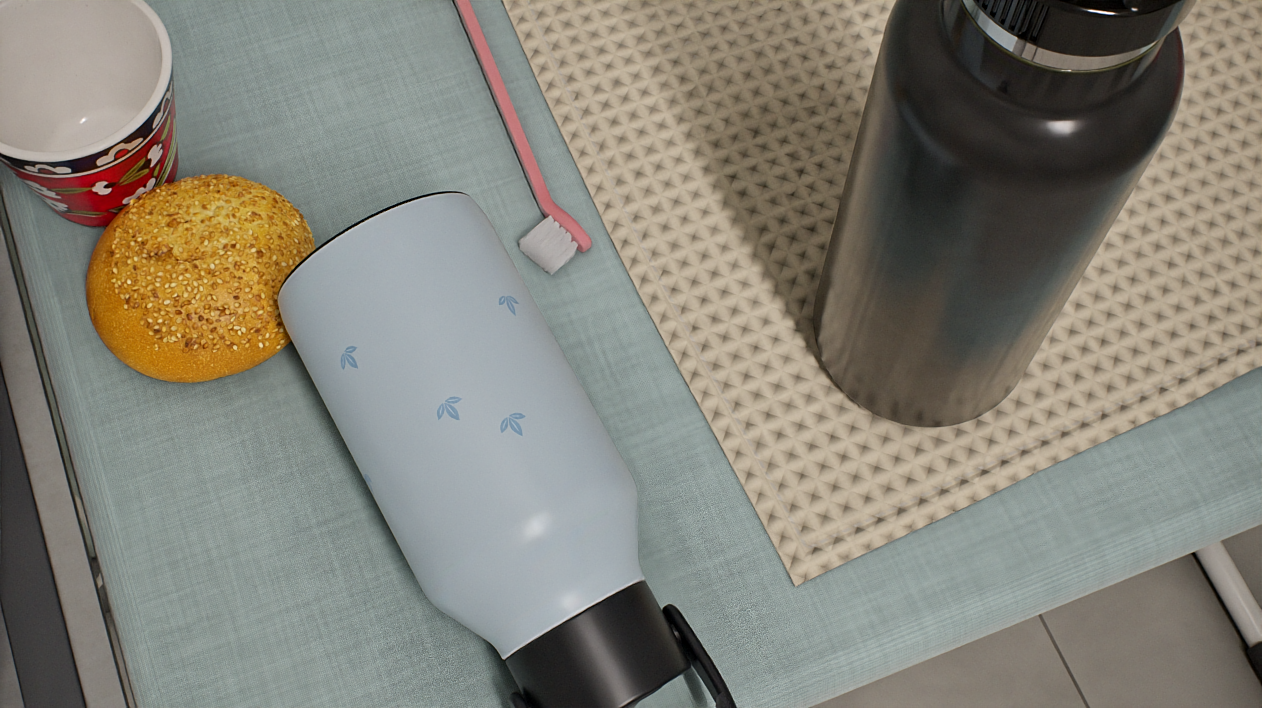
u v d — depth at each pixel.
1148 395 0.524
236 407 0.515
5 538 0.514
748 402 0.519
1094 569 0.502
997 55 0.350
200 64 0.574
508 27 0.585
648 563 0.496
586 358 0.526
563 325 0.531
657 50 0.580
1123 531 0.504
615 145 0.562
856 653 0.486
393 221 0.447
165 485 0.503
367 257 0.443
